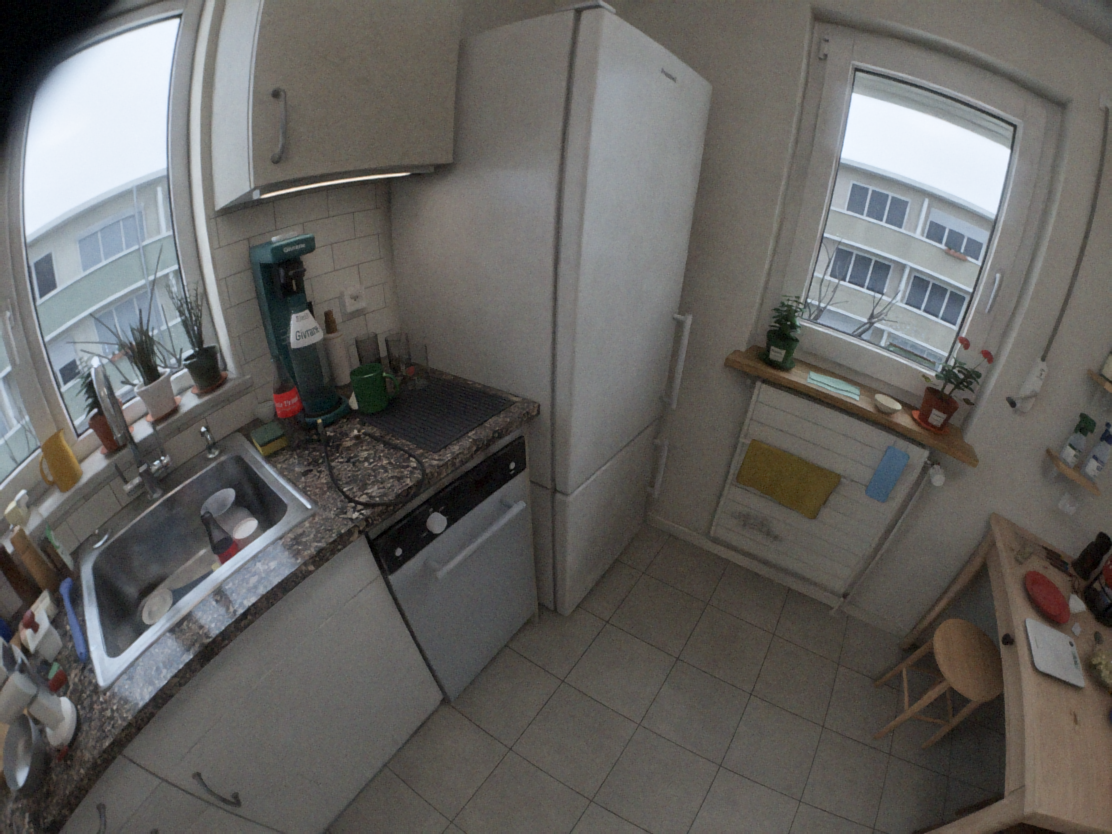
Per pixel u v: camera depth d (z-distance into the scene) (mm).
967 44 395
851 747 1258
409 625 892
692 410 1596
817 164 950
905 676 1270
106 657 323
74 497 410
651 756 1225
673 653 1523
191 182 450
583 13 413
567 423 1011
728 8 649
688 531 1937
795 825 1057
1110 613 789
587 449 1140
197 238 551
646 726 1302
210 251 540
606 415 1156
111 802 238
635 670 1458
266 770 583
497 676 1381
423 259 928
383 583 776
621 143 662
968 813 866
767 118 863
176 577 642
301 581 549
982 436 1064
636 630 1586
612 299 922
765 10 613
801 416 1313
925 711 1355
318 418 801
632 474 1543
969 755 1190
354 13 291
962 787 1093
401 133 559
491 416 890
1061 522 1005
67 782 157
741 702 1389
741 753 1246
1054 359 800
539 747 1213
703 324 1377
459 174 735
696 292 1321
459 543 942
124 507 550
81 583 384
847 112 808
